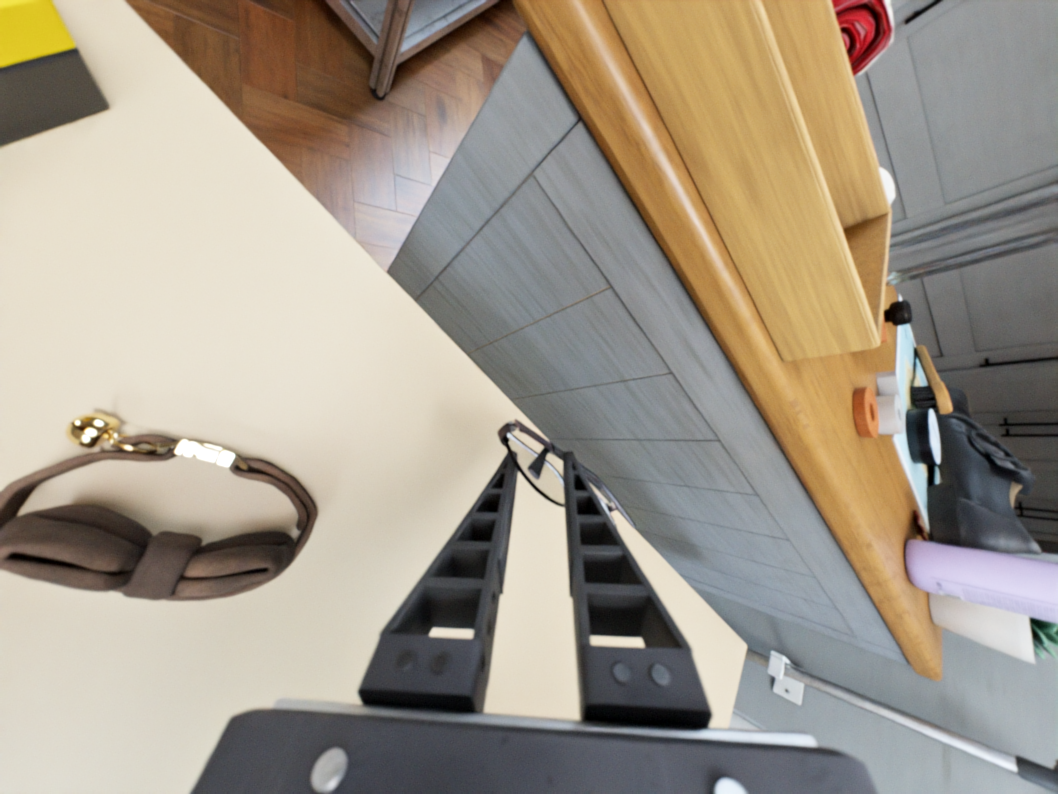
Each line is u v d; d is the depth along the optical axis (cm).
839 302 18.2
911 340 53.5
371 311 22.2
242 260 18.6
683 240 19.0
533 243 25.5
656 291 22.9
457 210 26.7
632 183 18.2
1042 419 145.1
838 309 18.4
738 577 54.7
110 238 15.9
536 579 27.4
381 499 21.5
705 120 15.8
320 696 18.7
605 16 14.9
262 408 18.5
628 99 15.7
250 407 18.2
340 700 19.2
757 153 15.6
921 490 46.2
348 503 20.4
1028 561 31.3
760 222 17.5
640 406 33.9
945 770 43.2
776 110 14.3
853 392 31.8
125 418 15.6
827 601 44.5
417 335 23.8
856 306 17.9
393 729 6.6
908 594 37.0
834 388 28.5
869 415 30.7
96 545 11.5
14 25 11.8
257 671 17.4
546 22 15.0
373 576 20.8
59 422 14.5
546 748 6.3
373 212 94.6
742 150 15.8
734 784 5.7
